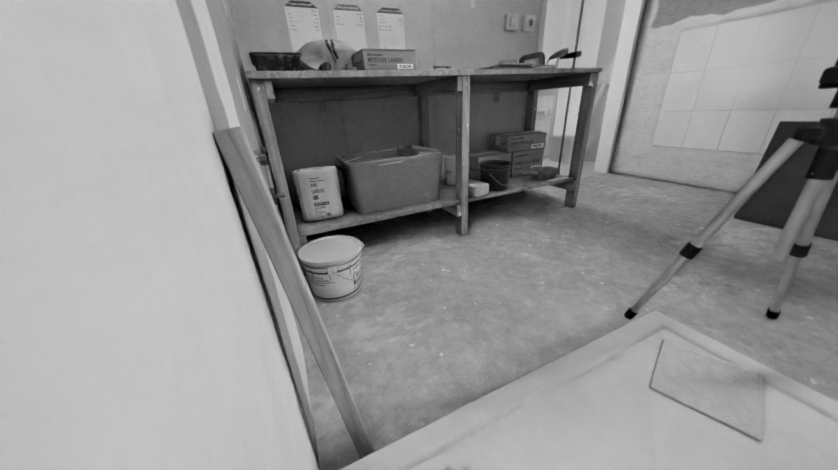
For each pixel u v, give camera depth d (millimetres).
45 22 96
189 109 242
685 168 2210
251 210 346
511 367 803
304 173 1268
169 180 165
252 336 274
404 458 497
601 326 927
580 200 2048
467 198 1535
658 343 705
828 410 538
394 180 1407
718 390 587
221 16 788
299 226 1317
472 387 753
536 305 1037
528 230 1630
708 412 552
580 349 690
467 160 1455
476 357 840
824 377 734
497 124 2042
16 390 61
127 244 111
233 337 214
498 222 1760
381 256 1439
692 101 2088
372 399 737
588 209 1879
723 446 505
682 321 930
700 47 1995
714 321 923
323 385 783
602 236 1512
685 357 660
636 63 2352
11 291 64
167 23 239
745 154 1917
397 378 790
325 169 1296
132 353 99
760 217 1542
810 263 1191
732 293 1043
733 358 647
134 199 123
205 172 245
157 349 114
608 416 558
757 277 1122
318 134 1585
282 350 446
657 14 2171
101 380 83
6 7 82
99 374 83
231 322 218
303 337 952
